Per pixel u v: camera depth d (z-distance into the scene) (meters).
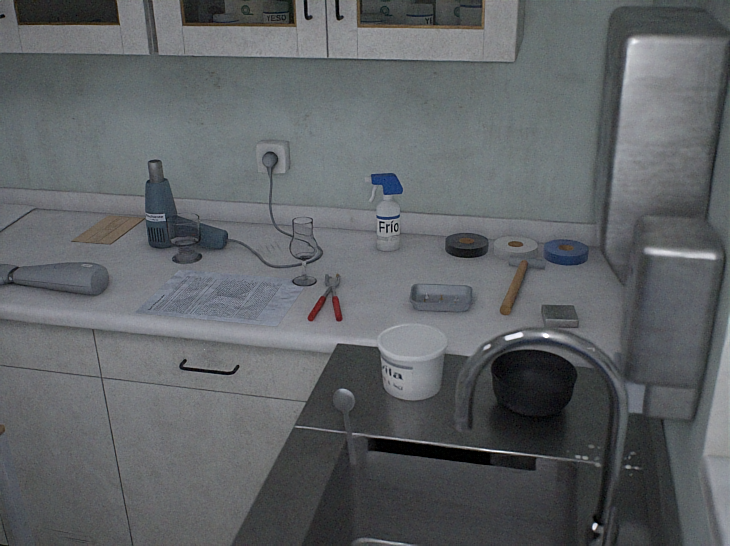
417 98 2.071
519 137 2.052
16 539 1.748
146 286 1.936
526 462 1.330
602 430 1.378
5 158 2.429
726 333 0.883
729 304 0.878
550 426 1.392
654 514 1.127
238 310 1.811
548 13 1.915
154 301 1.860
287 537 1.160
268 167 2.174
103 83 2.253
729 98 0.957
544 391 1.481
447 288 1.853
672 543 1.009
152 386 1.902
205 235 2.125
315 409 1.453
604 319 1.741
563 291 1.869
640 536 1.146
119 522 2.119
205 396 1.878
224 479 1.971
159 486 2.031
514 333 0.975
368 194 2.210
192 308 1.825
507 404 1.400
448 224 2.170
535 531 1.384
